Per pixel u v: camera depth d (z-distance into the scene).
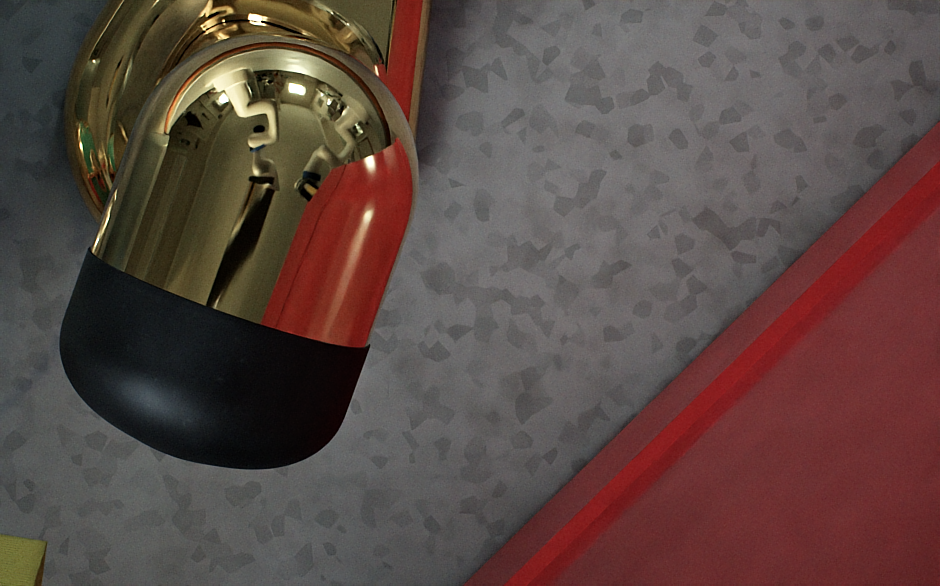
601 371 0.328
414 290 0.323
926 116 0.329
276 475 0.324
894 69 0.328
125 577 0.323
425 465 0.326
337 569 0.327
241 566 0.325
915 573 0.232
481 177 0.323
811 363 0.297
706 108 0.325
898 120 0.329
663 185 0.326
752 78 0.325
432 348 0.325
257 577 0.325
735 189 0.327
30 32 0.313
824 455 0.271
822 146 0.328
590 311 0.327
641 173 0.325
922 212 0.309
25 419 0.319
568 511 0.317
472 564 0.329
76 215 0.317
